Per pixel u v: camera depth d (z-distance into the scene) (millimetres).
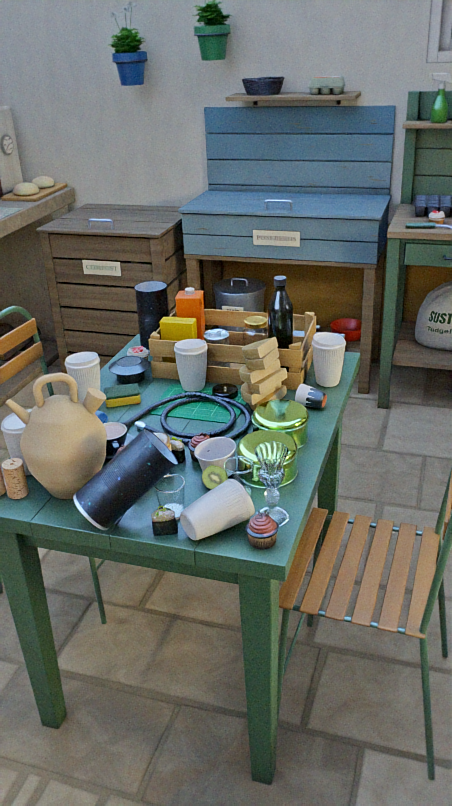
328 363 1986
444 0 3137
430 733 1720
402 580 1756
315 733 1924
